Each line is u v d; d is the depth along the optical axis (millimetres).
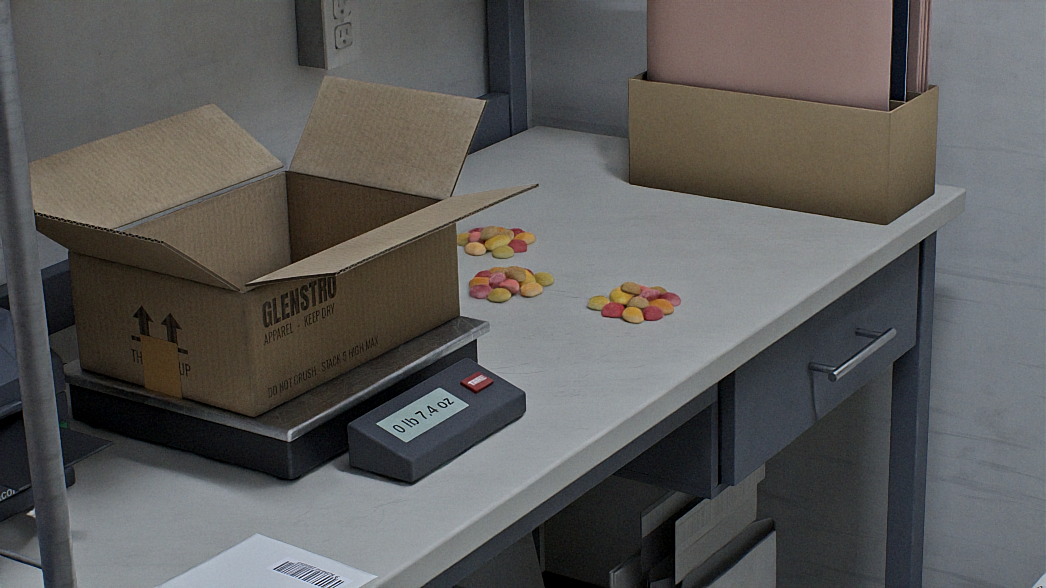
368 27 2735
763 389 2323
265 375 1867
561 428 1979
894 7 2509
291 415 1871
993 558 2894
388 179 2106
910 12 2551
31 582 1712
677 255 2449
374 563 1726
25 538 1790
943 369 2847
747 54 2576
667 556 2647
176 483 1887
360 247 1859
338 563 1727
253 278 2170
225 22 2498
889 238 2486
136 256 1841
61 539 1378
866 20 2474
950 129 2732
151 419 1950
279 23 2582
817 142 2548
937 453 2893
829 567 3055
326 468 1908
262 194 2158
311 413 1874
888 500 2809
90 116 2335
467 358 2027
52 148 2294
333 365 1944
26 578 1719
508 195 1947
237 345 1849
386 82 2789
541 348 2178
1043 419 2785
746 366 2276
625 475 2363
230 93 2527
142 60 2389
